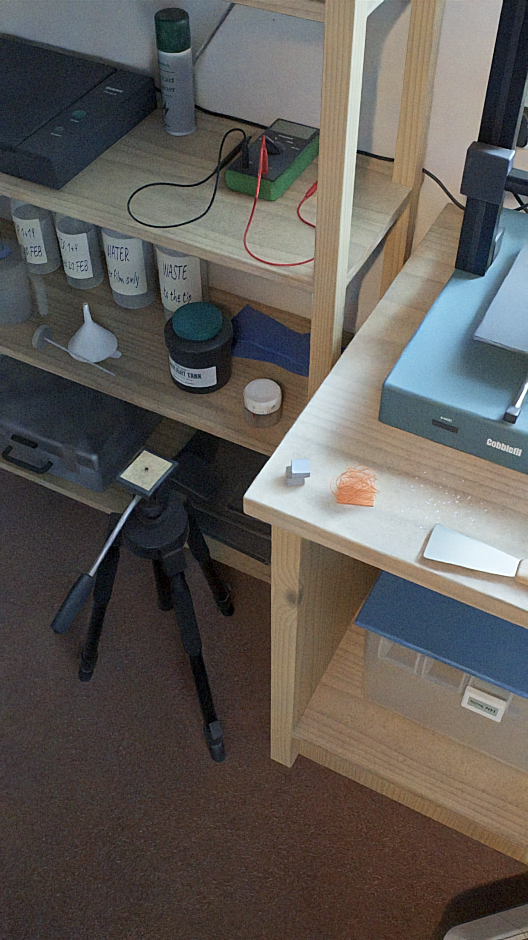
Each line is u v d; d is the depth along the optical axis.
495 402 1.021
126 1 1.449
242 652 1.765
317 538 1.017
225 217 1.314
